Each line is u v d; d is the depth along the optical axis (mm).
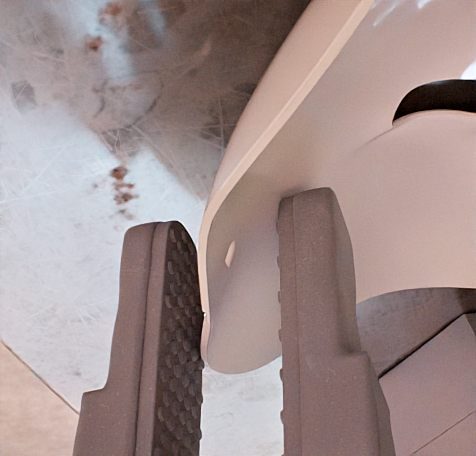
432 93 206
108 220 209
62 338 238
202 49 179
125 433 144
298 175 179
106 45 172
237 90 190
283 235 162
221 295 162
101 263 220
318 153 182
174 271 170
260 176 163
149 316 160
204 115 192
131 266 169
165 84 183
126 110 185
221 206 146
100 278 224
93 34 169
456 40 180
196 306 181
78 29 167
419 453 277
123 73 178
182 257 179
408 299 270
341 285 155
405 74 183
